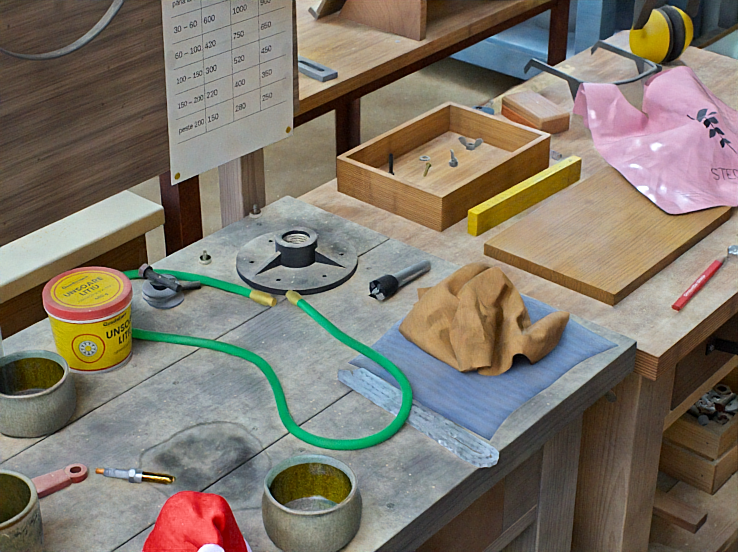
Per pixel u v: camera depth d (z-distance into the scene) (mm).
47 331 1582
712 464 2258
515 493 1550
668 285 1759
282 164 3874
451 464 1371
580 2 3892
